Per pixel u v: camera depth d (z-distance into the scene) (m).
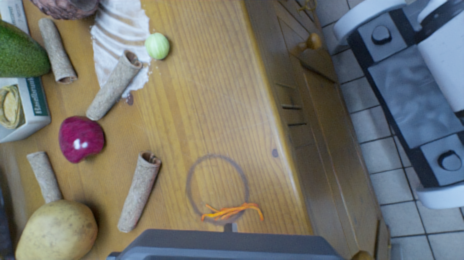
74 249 0.320
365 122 1.001
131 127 0.335
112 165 0.352
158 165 0.307
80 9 0.318
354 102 1.014
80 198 0.383
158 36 0.288
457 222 0.890
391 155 0.967
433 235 0.920
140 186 0.308
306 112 0.458
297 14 0.646
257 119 0.262
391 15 0.772
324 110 0.600
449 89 0.389
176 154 0.306
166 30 0.306
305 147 0.374
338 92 0.883
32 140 0.431
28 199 0.441
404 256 0.960
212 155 0.284
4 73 0.335
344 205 0.519
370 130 0.994
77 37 0.374
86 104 0.371
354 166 0.724
